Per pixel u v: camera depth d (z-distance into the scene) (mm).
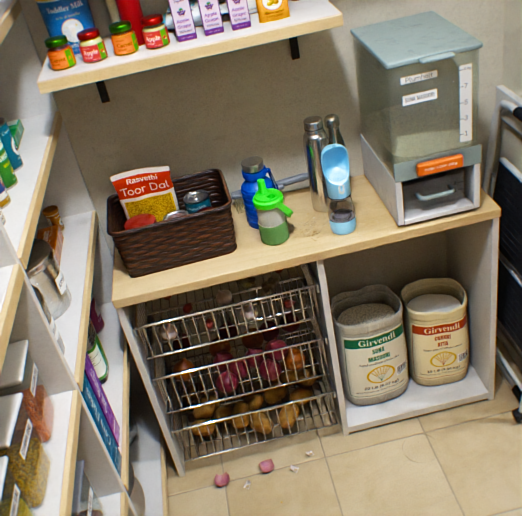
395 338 2133
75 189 1963
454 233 2191
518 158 2028
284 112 1959
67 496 1156
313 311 1925
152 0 1737
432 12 1812
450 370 2240
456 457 2088
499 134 2110
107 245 2081
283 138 2002
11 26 1533
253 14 1682
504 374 2301
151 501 2032
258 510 2057
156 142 1946
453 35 1634
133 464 2162
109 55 1607
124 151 1946
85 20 1625
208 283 1800
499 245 2110
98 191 2001
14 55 1736
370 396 2236
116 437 1669
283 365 2133
